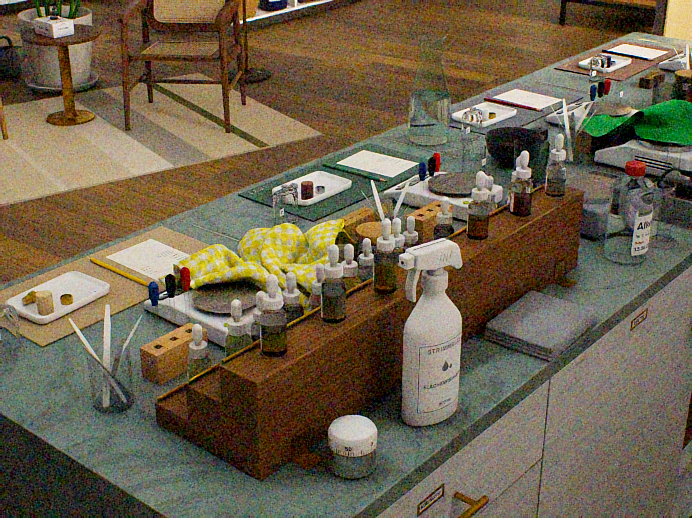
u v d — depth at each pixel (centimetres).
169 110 571.7
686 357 217.0
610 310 173.1
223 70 525.9
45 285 178.7
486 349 161.9
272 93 601.9
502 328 163.3
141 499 129.6
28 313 168.9
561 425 176.1
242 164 498.1
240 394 129.3
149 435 141.7
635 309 179.1
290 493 130.5
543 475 176.1
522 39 713.6
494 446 158.4
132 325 169.0
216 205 213.7
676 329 207.4
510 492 167.6
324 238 175.0
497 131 237.9
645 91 284.7
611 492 204.5
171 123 551.6
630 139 231.8
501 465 162.2
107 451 138.5
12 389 152.0
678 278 200.2
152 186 473.1
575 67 305.0
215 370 139.4
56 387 152.5
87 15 596.2
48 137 532.0
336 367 138.4
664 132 231.0
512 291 171.1
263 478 132.7
